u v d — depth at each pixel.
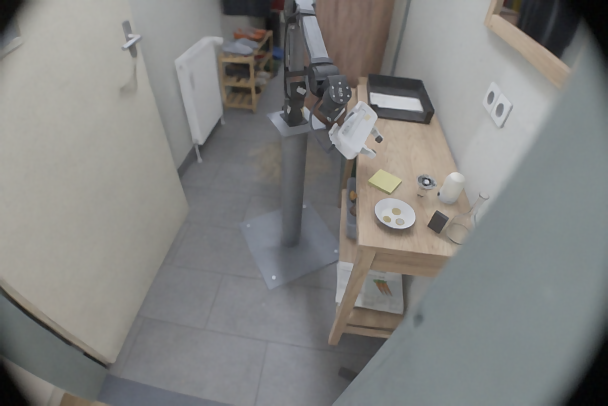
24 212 0.715
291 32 0.913
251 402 1.124
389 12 2.027
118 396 1.095
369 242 0.725
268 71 3.331
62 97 0.793
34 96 0.696
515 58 0.676
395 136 1.062
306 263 1.581
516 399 0.142
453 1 1.105
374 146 1.012
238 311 1.394
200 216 1.799
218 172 2.092
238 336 1.312
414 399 0.283
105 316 1.110
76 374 0.964
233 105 2.660
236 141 2.364
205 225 1.752
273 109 2.746
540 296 0.143
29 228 0.736
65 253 0.882
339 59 2.085
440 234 0.750
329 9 1.898
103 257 1.075
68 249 0.894
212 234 1.707
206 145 2.312
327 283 1.516
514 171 0.182
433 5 1.362
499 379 0.162
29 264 0.743
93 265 1.022
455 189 0.787
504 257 0.182
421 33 1.545
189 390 1.140
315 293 1.475
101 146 0.997
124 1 0.969
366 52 1.963
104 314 1.103
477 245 0.218
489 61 0.808
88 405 1.052
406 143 1.034
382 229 0.755
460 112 0.989
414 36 1.689
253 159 2.210
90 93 0.903
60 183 0.835
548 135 0.152
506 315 0.170
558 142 0.143
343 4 1.830
